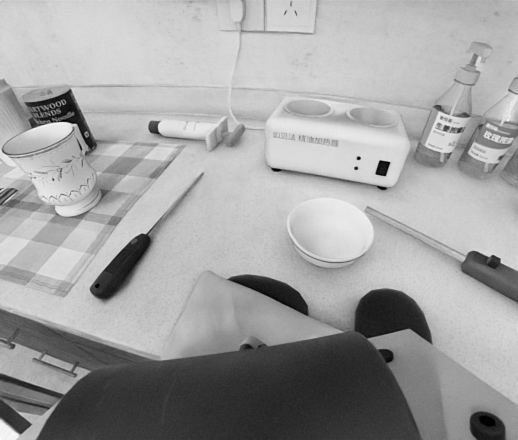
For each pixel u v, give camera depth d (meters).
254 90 0.498
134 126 0.525
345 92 0.479
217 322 0.188
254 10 0.400
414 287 0.258
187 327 0.185
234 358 0.052
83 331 0.222
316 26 0.408
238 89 0.503
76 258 0.279
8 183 0.385
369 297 0.228
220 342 0.188
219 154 0.436
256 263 0.280
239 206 0.343
